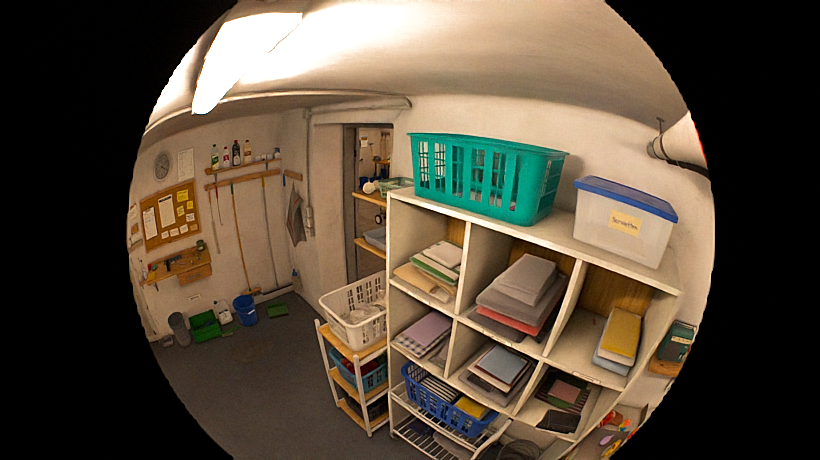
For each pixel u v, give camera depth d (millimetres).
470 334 1178
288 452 1306
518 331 900
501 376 1074
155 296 1749
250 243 2756
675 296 476
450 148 890
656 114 442
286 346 2425
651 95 315
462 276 963
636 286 857
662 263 602
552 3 164
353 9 239
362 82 895
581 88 543
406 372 1385
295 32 287
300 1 146
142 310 1413
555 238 747
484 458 1457
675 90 170
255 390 1809
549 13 191
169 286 1953
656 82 224
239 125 2266
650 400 743
